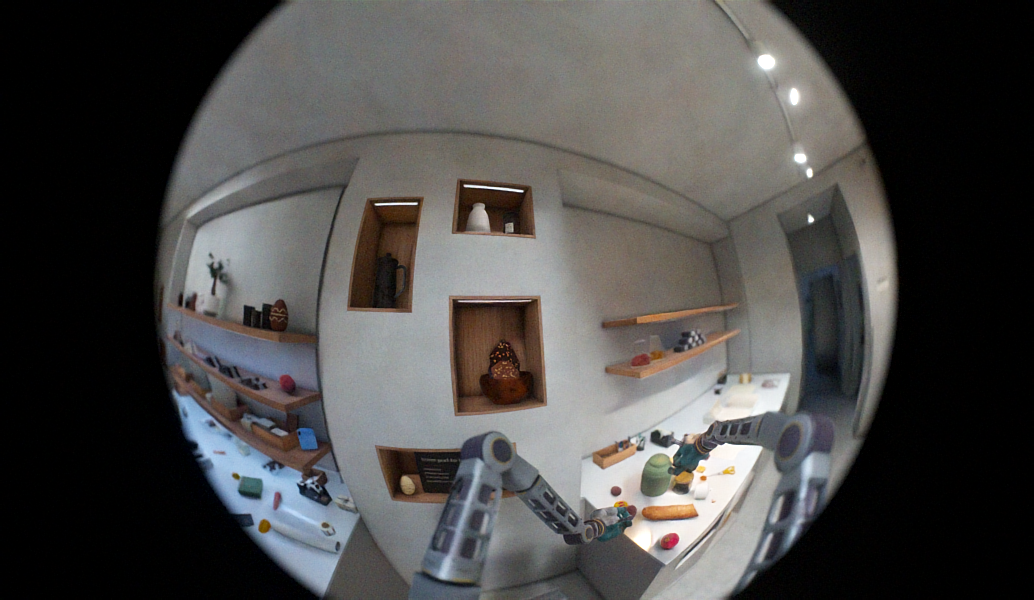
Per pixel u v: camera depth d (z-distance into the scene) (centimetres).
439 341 75.9
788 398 87.5
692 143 98.0
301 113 45.4
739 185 125.0
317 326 78.0
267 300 64.3
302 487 29.9
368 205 78.3
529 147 113.1
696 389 159.9
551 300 93.6
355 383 60.8
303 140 62.6
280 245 73.5
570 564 54.3
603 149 119.3
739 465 46.3
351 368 61.7
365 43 31.3
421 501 53.4
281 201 76.2
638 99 76.7
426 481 62.4
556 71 66.9
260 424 31.4
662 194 147.5
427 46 45.6
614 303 147.5
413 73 57.4
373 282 92.1
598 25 39.7
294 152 64.7
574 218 154.5
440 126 94.2
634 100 78.0
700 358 170.1
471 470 33.4
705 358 173.4
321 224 87.2
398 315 73.1
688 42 32.6
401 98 69.1
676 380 152.5
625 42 45.4
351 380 60.4
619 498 65.6
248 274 58.5
